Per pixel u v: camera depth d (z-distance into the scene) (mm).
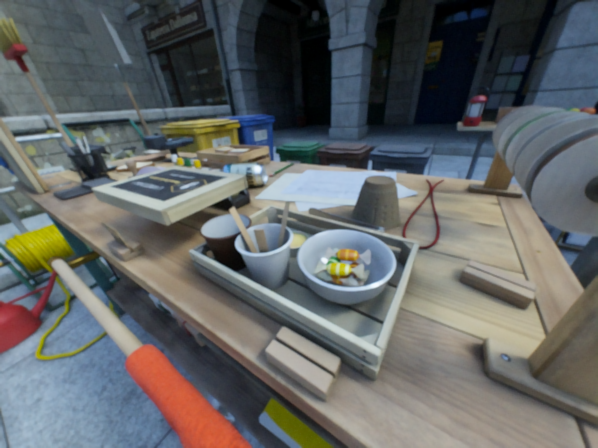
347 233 278
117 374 950
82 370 975
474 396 160
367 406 159
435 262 291
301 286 260
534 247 305
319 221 339
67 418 822
